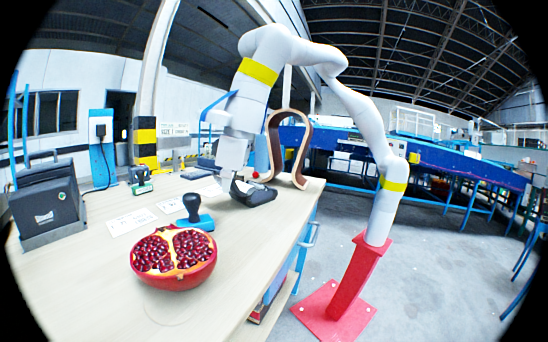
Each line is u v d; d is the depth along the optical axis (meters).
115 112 4.321
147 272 0.090
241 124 0.232
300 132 1.911
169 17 1.381
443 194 2.716
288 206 0.370
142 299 0.091
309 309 0.663
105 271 0.097
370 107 0.392
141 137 1.646
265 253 0.205
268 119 0.491
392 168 0.403
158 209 0.280
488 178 0.797
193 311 0.101
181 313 0.095
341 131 1.697
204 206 0.329
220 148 0.246
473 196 0.981
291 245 0.236
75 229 0.119
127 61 2.068
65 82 0.887
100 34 1.976
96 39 2.049
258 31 0.188
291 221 0.301
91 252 0.109
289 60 0.275
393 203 0.419
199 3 2.735
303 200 0.413
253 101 0.228
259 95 0.229
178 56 5.825
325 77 0.427
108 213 0.211
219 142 0.243
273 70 0.215
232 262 0.181
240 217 0.301
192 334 0.077
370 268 0.461
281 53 0.208
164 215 0.263
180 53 5.693
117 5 1.325
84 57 1.057
